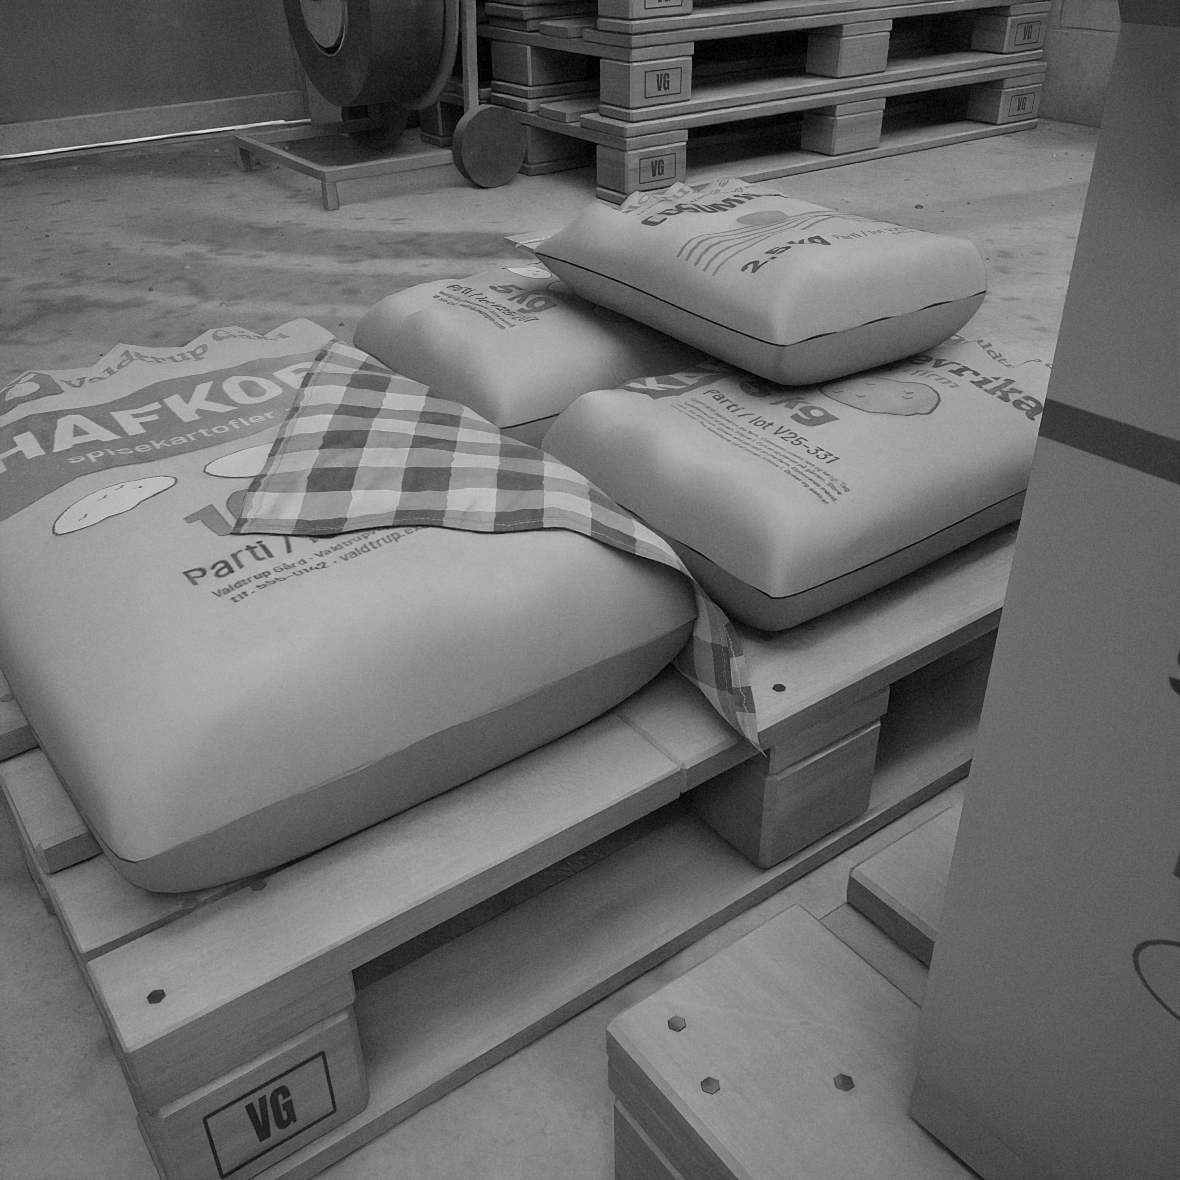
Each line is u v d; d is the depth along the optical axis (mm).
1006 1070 369
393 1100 577
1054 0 2717
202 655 487
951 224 2026
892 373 812
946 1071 393
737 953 495
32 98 2580
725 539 671
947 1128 409
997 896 346
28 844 591
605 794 582
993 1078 375
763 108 2240
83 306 1708
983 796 336
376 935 516
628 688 610
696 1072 447
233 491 600
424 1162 570
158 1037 466
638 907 679
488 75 2607
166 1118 488
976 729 814
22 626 545
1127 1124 336
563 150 2402
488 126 2242
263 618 508
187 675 477
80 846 570
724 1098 437
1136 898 307
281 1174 547
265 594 519
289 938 506
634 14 2003
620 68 2072
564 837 566
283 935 508
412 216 2124
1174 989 308
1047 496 285
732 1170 416
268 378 751
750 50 2594
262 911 520
